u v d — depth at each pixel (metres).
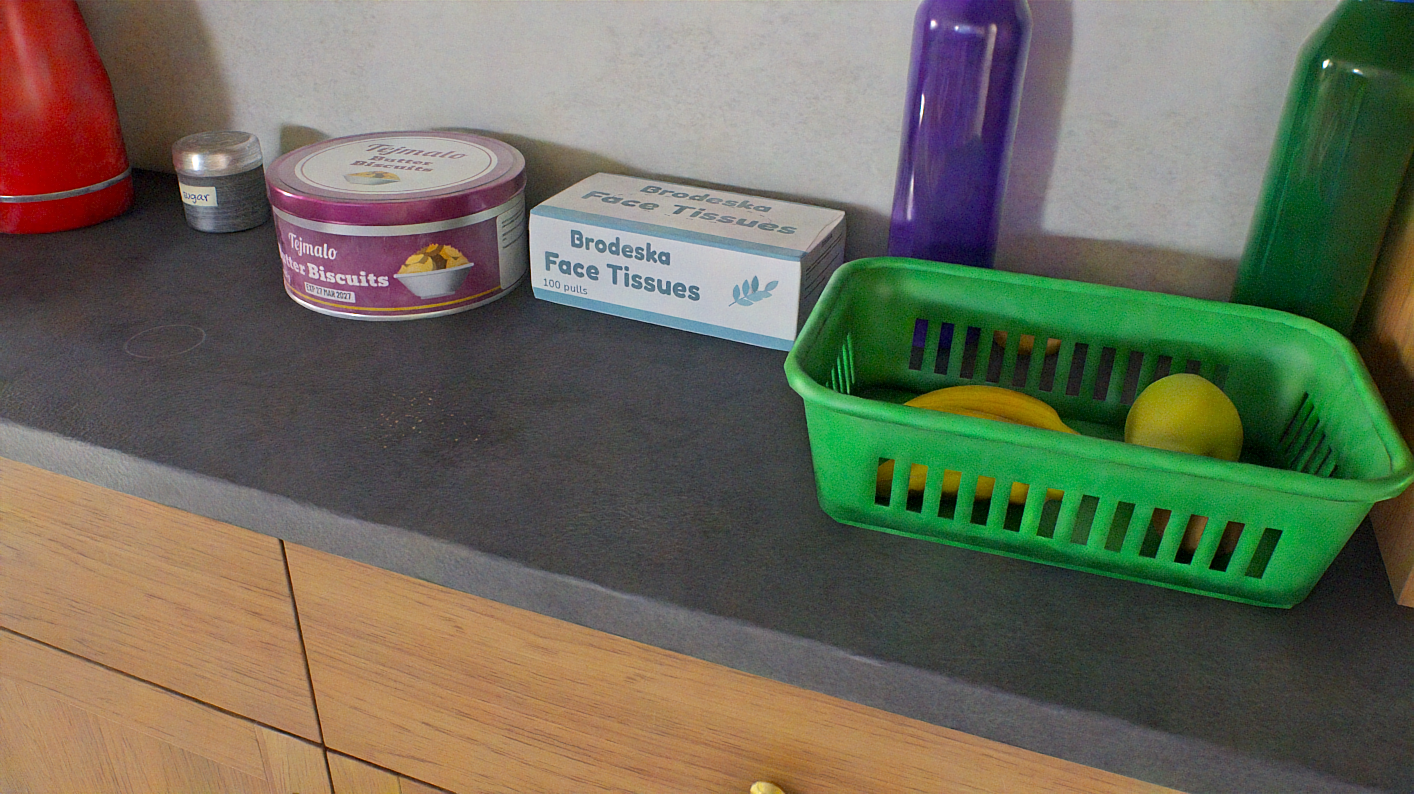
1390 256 0.625
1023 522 0.516
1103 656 0.472
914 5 0.734
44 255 0.852
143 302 0.776
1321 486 0.444
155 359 0.697
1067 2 0.699
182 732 0.730
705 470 0.598
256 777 0.736
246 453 0.600
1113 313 0.627
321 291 0.758
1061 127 0.735
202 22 0.953
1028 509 0.510
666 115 0.835
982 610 0.498
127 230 0.906
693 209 0.775
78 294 0.786
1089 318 0.632
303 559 0.596
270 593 0.621
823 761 0.522
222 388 0.665
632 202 0.786
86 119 0.881
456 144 0.845
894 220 0.723
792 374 0.519
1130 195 0.738
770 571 0.520
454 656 0.586
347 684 0.634
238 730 0.702
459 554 0.531
